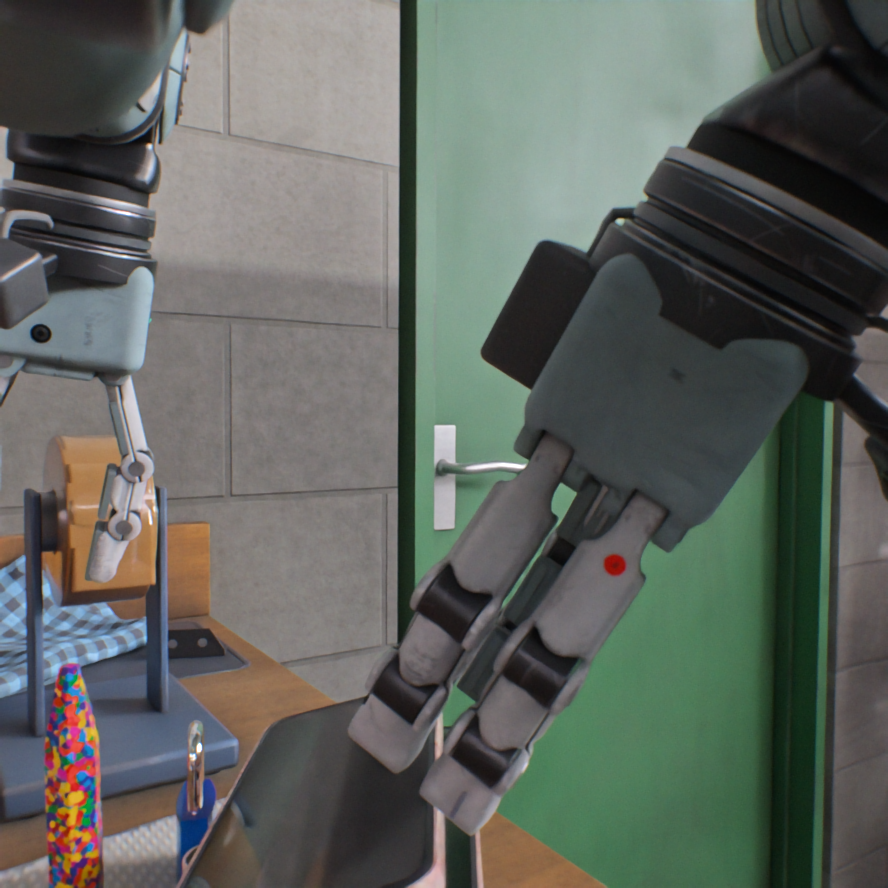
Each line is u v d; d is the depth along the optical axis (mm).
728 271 179
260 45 926
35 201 337
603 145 1329
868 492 1635
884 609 1684
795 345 176
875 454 214
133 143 356
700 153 188
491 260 1217
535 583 266
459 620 202
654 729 1449
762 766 1622
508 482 208
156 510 500
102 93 155
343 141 986
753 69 1525
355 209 998
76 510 475
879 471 223
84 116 164
